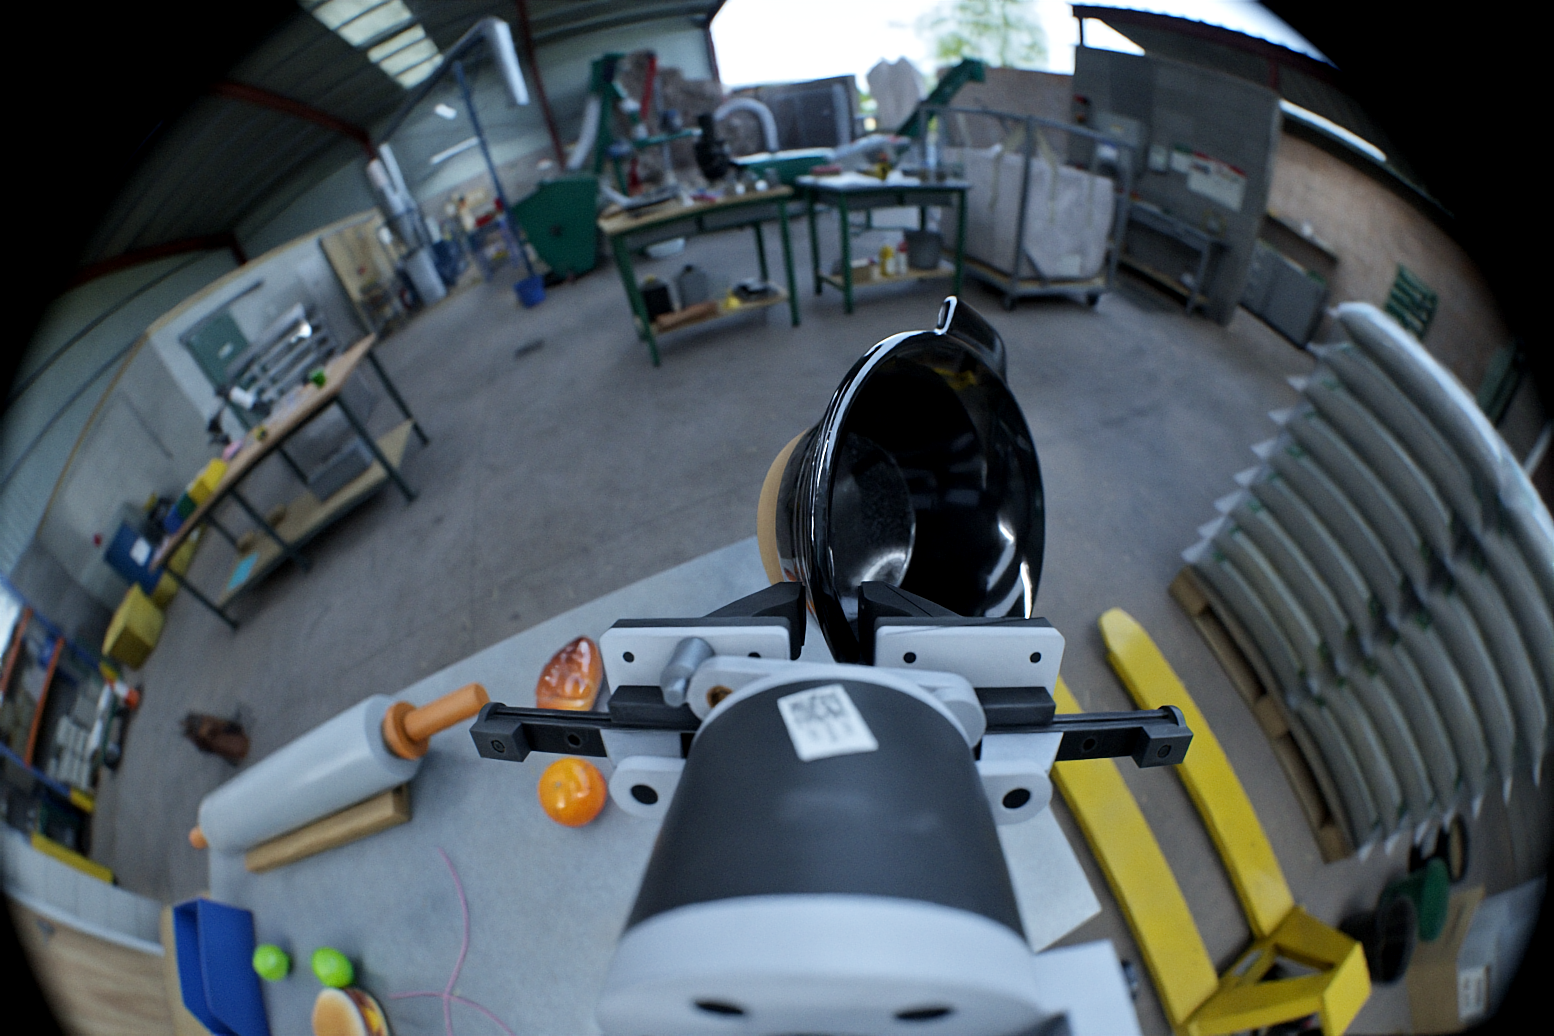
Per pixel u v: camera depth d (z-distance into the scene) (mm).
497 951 394
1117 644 1274
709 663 93
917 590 256
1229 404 1993
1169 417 1921
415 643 1709
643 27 5237
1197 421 1903
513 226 3703
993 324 2450
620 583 1702
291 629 1926
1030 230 2031
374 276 4570
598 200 3196
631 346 2701
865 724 68
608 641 111
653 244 1918
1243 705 1183
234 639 2029
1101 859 1020
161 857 1262
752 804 56
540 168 8079
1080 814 1076
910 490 254
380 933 401
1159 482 1691
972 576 242
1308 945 580
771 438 2005
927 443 225
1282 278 2247
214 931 311
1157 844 1052
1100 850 1017
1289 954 640
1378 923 516
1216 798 999
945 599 246
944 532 251
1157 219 2297
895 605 149
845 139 7595
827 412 137
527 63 5136
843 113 7044
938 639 103
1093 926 986
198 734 1283
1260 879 849
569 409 2391
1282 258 2123
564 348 2888
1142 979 878
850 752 62
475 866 441
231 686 1818
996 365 183
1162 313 2660
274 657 1848
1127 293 2836
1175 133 1592
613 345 2758
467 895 425
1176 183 2023
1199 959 800
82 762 1498
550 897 421
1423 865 575
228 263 4563
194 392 2300
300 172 4235
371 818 440
